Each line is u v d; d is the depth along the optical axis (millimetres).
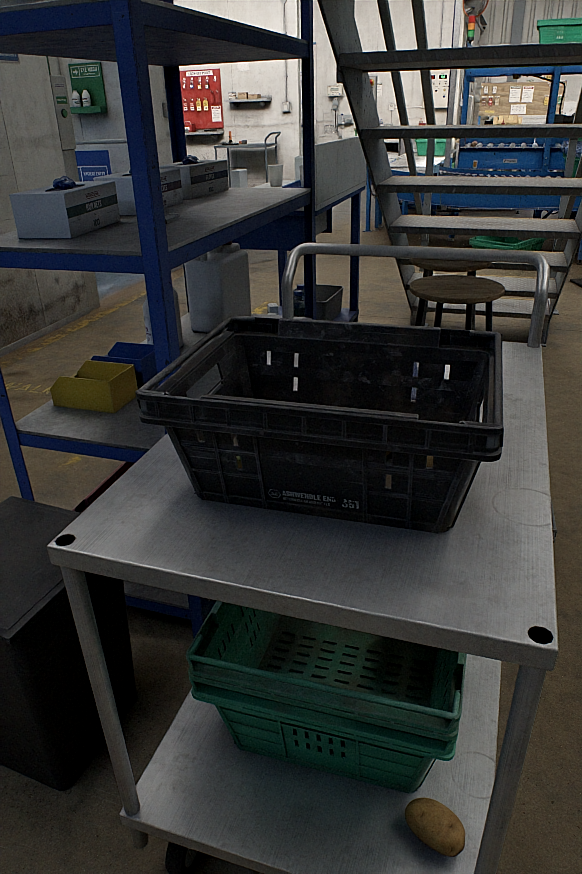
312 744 981
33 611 1021
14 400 2951
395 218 2655
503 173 5425
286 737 992
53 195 1207
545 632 581
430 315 3934
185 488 822
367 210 6501
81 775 1262
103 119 5063
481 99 9137
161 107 4708
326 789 994
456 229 2456
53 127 3644
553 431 2519
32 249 1172
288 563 681
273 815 959
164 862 1108
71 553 712
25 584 1078
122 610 1289
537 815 1161
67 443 1369
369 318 3913
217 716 1122
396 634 613
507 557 679
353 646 1189
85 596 762
